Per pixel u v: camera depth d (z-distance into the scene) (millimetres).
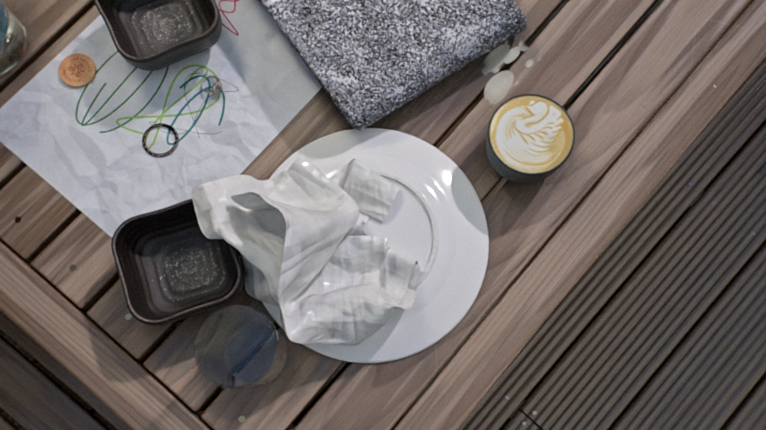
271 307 763
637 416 1461
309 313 700
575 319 1503
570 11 845
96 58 830
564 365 1481
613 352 1488
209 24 824
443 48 775
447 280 761
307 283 719
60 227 792
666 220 1548
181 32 827
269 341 762
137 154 805
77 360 757
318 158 793
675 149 810
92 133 810
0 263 779
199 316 767
